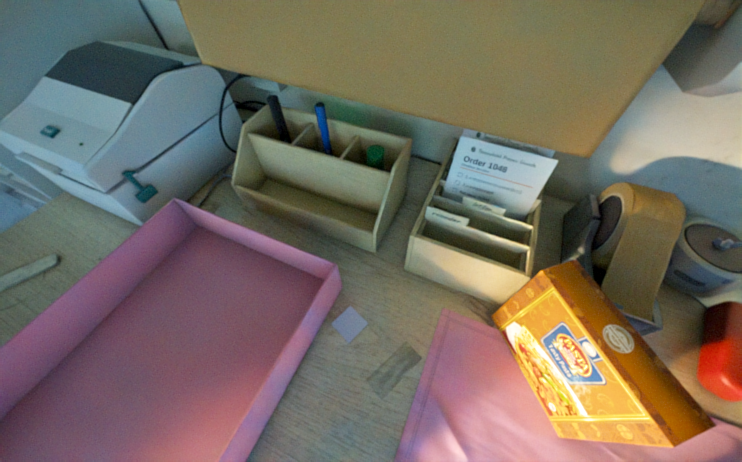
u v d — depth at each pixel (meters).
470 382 0.303
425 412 0.287
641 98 0.325
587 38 0.186
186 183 0.443
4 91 0.405
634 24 0.174
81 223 0.432
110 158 0.339
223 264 0.382
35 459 0.262
